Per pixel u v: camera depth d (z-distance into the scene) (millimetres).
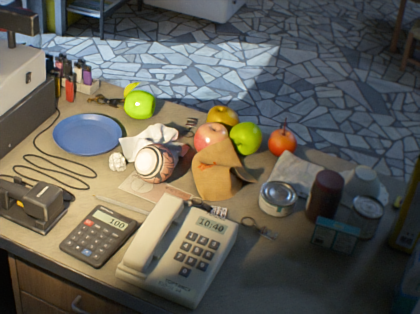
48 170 1421
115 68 3579
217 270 1162
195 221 1217
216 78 3497
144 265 1127
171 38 3890
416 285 999
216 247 1165
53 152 1477
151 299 1126
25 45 1499
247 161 1448
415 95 3401
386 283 1133
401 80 3538
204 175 1345
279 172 1404
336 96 3366
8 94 1408
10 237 1254
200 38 3893
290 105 3280
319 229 1196
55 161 1450
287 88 3421
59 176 1407
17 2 4358
